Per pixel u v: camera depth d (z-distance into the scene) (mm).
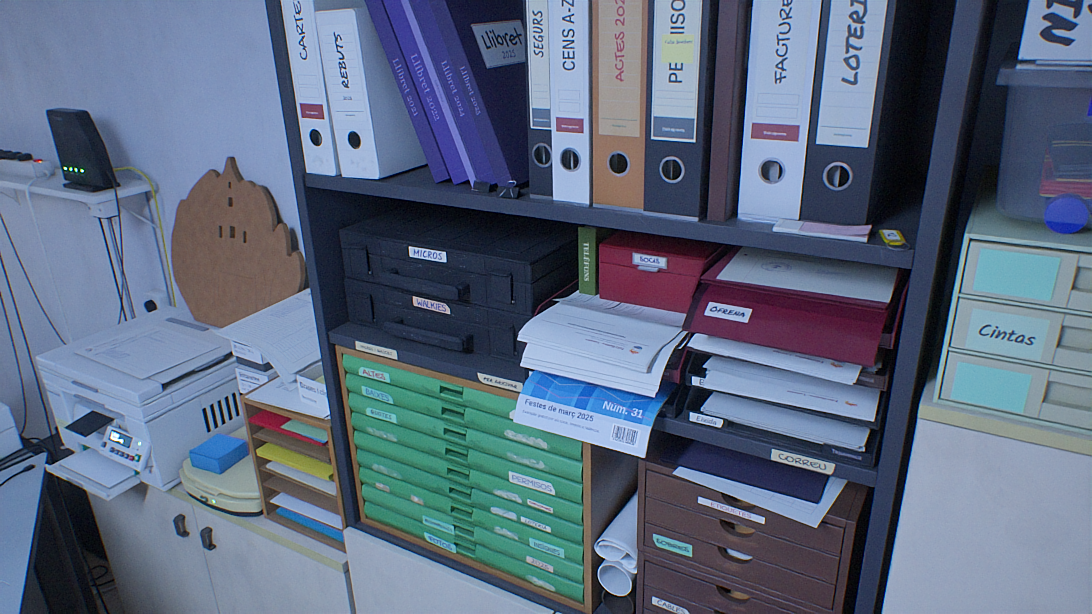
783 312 935
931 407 868
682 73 912
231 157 1941
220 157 1980
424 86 1146
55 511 2097
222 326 2051
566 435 1112
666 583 1212
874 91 854
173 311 2182
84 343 1997
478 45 1114
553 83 1005
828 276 1006
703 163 946
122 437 1827
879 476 952
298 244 1945
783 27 877
